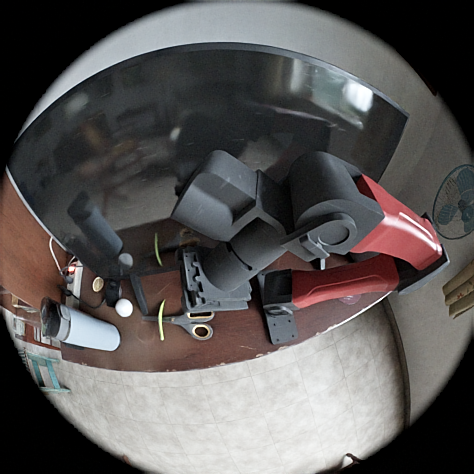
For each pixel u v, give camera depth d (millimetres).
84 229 213
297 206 118
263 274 468
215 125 163
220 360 348
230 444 525
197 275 204
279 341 369
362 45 122
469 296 209
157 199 227
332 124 181
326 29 112
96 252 269
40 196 119
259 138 190
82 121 91
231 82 121
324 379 802
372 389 678
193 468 323
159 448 410
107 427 387
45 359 423
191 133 163
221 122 161
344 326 1009
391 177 663
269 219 128
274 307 305
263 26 132
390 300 1008
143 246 302
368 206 94
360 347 904
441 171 409
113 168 160
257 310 423
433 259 127
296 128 184
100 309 380
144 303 390
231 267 182
